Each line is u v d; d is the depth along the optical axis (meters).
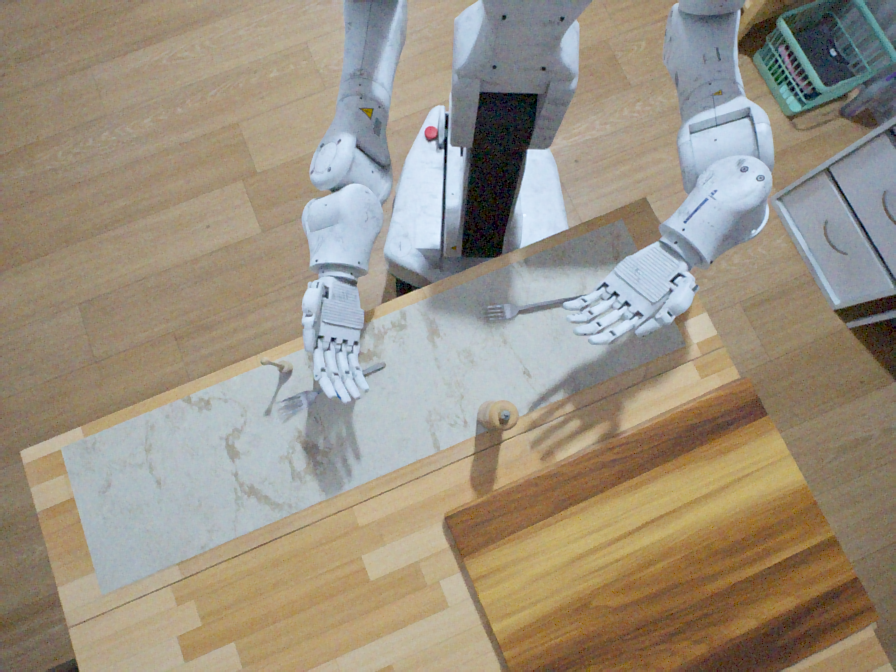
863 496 1.628
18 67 1.926
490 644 0.733
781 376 1.697
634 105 1.875
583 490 0.740
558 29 0.644
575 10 0.608
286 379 0.800
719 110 0.615
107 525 0.765
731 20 0.718
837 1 1.833
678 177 1.824
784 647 0.702
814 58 1.797
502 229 1.223
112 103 1.896
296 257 1.785
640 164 1.834
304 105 1.887
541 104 0.829
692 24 0.729
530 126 0.891
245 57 1.924
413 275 1.426
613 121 1.864
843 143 1.841
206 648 0.736
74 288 1.772
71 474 0.778
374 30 0.735
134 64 1.924
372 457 0.778
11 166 1.855
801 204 1.705
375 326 0.814
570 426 0.786
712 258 0.595
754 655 0.700
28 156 1.861
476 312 0.816
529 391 0.794
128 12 1.963
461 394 0.794
